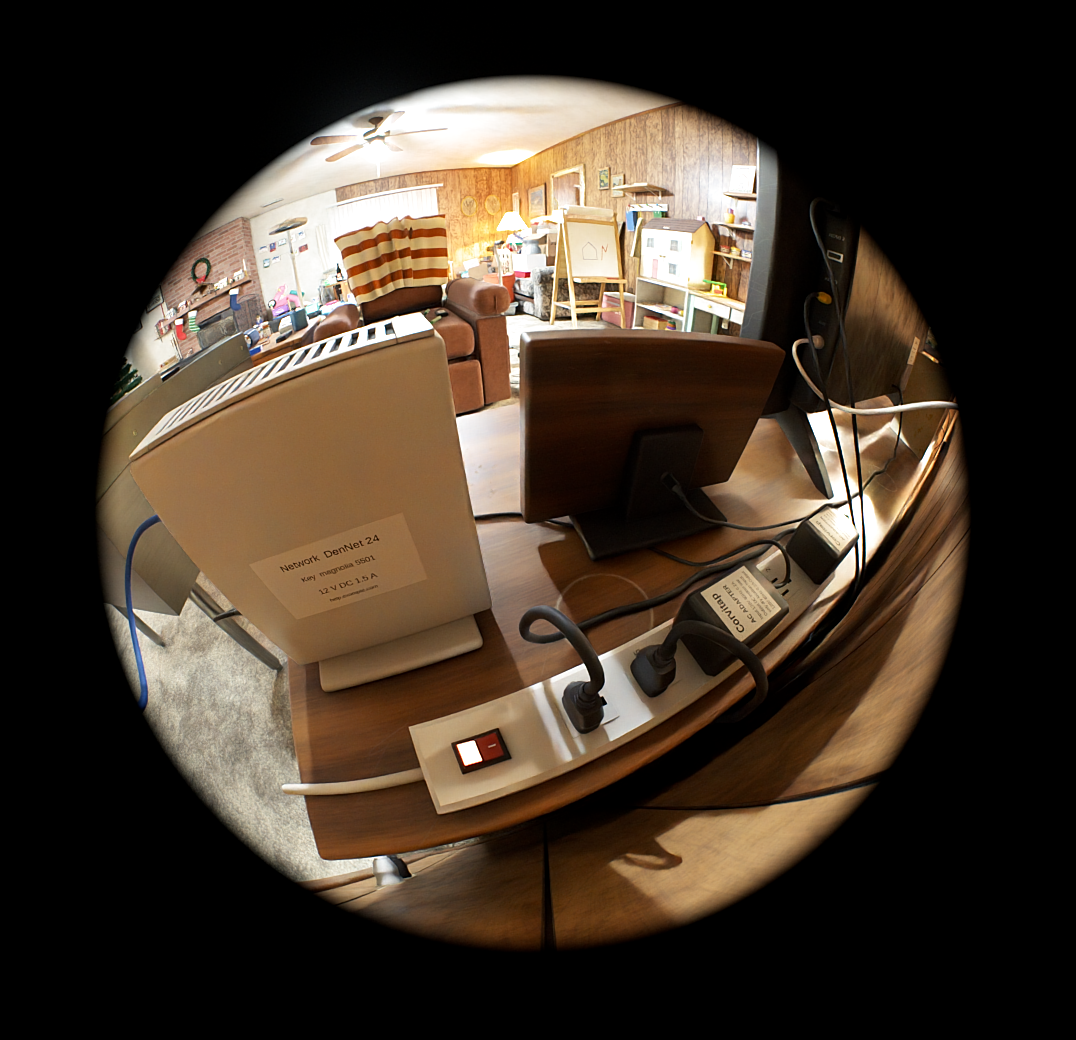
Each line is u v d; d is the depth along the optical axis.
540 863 0.168
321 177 2.390
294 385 0.096
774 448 0.393
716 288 1.963
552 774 0.139
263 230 2.954
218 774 0.466
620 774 0.157
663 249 2.084
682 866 0.071
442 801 0.125
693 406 0.233
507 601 0.249
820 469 0.320
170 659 0.677
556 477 0.253
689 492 0.315
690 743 0.579
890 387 0.392
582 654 0.114
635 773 0.586
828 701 0.141
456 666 0.212
